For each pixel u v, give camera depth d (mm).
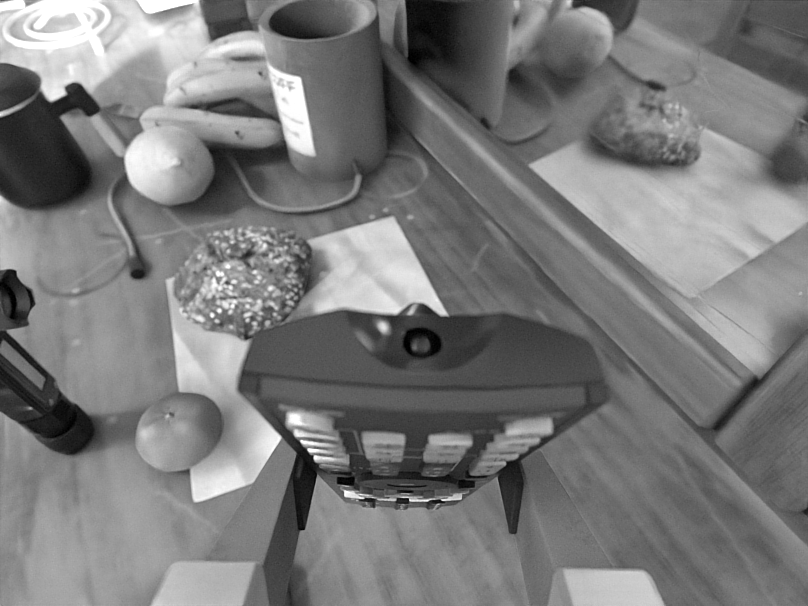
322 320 82
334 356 80
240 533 117
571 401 78
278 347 80
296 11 503
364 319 85
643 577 103
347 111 489
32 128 480
